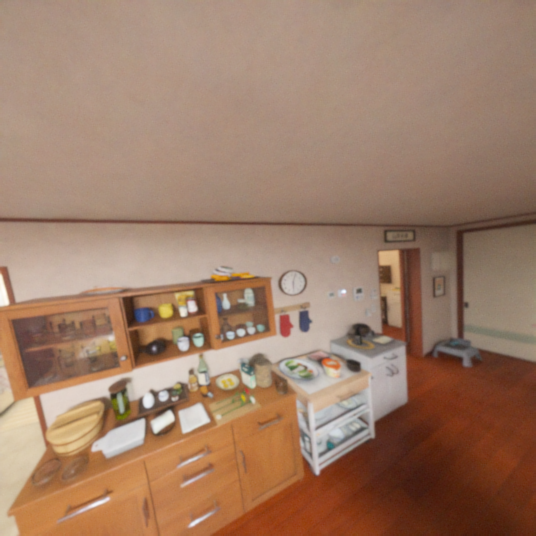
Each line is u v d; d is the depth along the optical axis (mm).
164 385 1185
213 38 252
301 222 1506
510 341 2199
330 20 243
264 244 1417
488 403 1589
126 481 749
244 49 268
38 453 1455
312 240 1595
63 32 234
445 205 1313
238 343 1046
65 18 222
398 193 968
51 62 265
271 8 227
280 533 923
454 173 768
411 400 1686
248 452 971
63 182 595
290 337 1550
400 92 360
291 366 1344
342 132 462
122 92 317
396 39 270
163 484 805
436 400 1664
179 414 967
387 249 1994
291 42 264
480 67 323
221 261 1293
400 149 558
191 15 228
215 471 895
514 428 1356
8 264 889
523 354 2132
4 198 674
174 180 640
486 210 1614
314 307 1636
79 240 988
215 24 238
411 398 1709
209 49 265
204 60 278
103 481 718
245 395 1073
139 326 872
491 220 2158
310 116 403
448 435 1343
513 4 241
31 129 379
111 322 813
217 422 901
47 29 230
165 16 227
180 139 442
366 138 493
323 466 1128
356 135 478
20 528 631
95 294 880
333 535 902
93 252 1014
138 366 876
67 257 972
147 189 692
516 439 1279
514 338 2170
